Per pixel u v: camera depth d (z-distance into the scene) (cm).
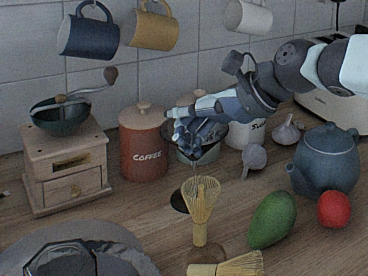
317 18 132.6
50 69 87.3
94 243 62.2
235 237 69.7
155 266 59.7
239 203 77.8
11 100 83.8
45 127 70.2
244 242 68.8
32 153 68.5
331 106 105.8
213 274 59.4
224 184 82.7
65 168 71.3
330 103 106.0
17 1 80.9
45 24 84.9
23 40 83.0
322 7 132.9
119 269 61.4
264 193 81.1
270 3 119.8
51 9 85.0
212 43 110.7
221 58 113.5
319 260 66.3
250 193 80.8
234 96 57.6
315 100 110.2
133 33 93.2
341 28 140.5
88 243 62.1
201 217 68.1
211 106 58.4
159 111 83.7
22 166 82.4
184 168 86.6
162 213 73.6
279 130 96.7
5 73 82.2
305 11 128.8
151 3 98.1
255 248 66.4
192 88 109.8
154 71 102.1
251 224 67.8
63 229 67.8
